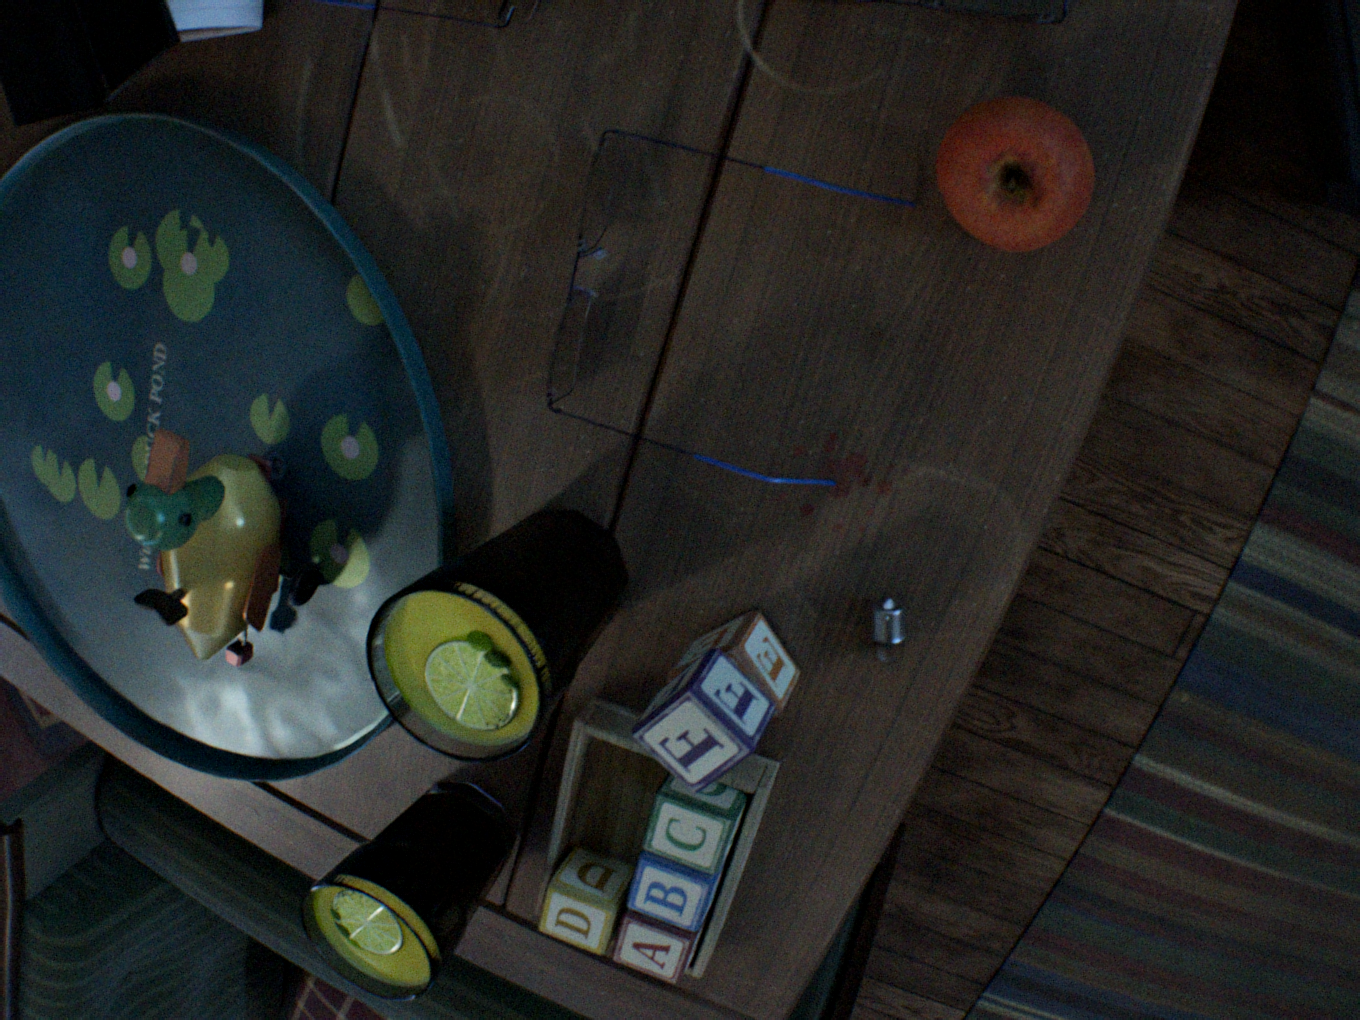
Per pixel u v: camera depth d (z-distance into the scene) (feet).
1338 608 3.770
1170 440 3.837
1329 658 3.840
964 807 4.607
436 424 1.852
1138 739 4.244
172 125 1.862
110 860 3.247
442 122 1.708
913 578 1.701
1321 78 3.205
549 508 1.872
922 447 1.630
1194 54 1.310
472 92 1.675
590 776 2.005
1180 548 3.948
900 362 1.600
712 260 1.643
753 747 1.574
